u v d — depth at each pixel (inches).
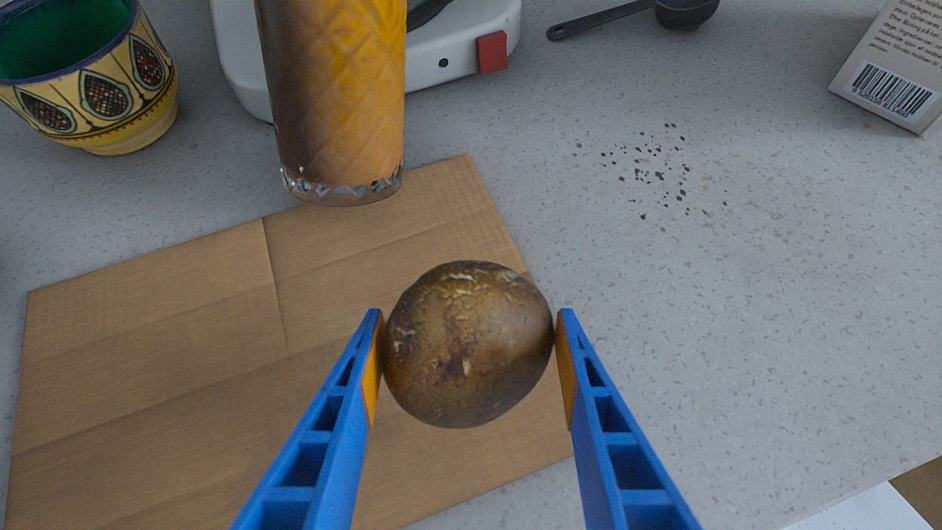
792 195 10.40
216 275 9.98
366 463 7.99
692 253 9.82
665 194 10.59
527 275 9.59
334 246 10.18
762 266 9.59
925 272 9.34
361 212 10.59
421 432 8.19
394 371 6.15
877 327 8.84
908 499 38.27
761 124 11.46
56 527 7.76
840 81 11.51
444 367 5.92
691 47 12.96
